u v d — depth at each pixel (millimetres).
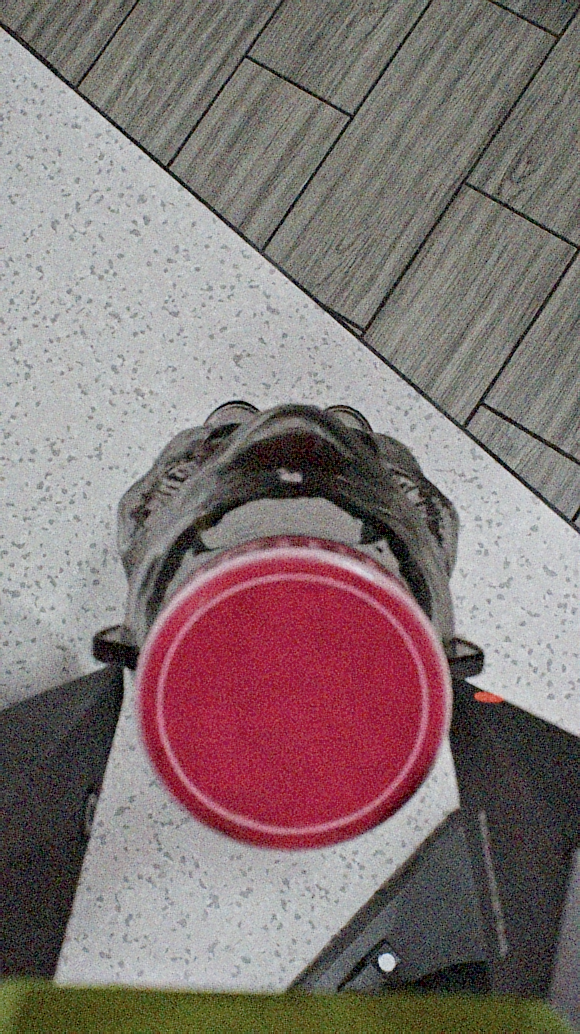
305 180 1146
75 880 109
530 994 86
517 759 99
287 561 108
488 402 1091
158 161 357
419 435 334
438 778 317
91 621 334
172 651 109
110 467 341
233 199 1149
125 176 356
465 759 120
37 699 116
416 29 1162
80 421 344
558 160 1125
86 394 345
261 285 346
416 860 312
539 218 1117
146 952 317
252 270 347
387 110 1150
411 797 113
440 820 316
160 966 316
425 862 301
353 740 111
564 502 1069
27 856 88
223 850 319
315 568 108
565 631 321
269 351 342
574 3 1151
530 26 1151
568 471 1074
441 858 299
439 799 316
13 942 84
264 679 110
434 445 333
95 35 1193
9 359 349
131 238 352
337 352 340
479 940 295
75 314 350
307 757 112
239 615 109
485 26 1156
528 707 318
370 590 108
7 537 340
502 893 98
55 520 340
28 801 88
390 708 111
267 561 108
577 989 73
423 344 1106
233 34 1179
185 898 318
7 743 98
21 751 95
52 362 348
